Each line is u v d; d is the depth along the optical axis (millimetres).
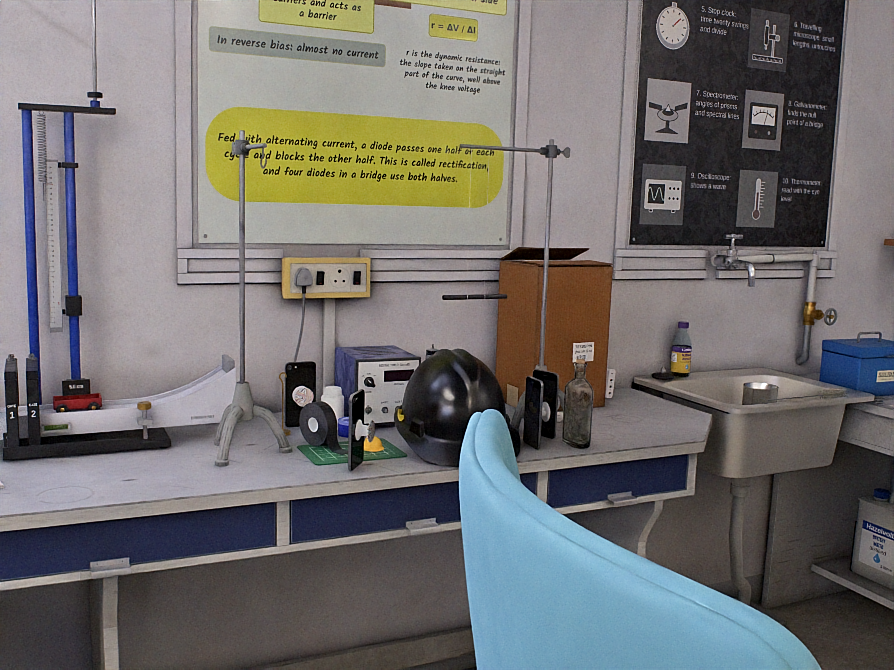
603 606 366
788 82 2476
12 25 1658
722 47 2361
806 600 2774
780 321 2602
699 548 2600
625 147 2274
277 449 1687
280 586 2060
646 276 2355
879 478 2842
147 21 1758
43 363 1772
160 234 1831
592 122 2229
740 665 311
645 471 1817
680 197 2374
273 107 1885
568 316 2041
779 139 2492
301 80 1902
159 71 1782
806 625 2603
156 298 1847
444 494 1625
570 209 2240
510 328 2100
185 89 1802
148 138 1793
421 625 2237
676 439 1849
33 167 1660
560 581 389
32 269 1680
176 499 1399
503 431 608
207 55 1813
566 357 2056
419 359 1876
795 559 2730
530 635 419
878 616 2670
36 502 1353
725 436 2137
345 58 1935
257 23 1845
